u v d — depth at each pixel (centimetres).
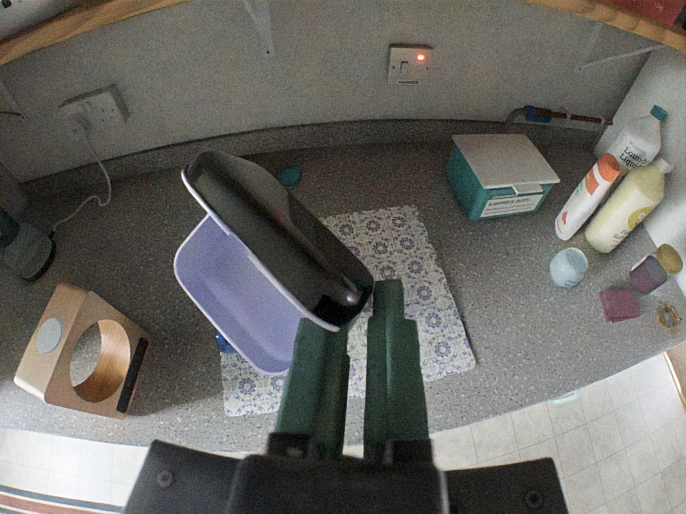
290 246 10.1
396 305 11.4
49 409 36.9
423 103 65.3
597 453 102.2
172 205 61.7
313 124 66.3
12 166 56.0
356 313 10.7
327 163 67.9
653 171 39.8
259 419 40.1
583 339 45.7
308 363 9.3
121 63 45.8
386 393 8.4
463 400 41.6
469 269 53.7
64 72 43.1
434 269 53.4
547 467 5.2
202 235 16.6
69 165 61.6
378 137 70.4
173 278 52.2
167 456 5.6
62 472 93.1
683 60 40.9
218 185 10.3
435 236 57.5
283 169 66.9
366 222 58.8
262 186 12.1
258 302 18.5
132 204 62.2
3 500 79.6
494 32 50.6
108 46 42.2
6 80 39.4
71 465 95.8
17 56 20.5
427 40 52.4
